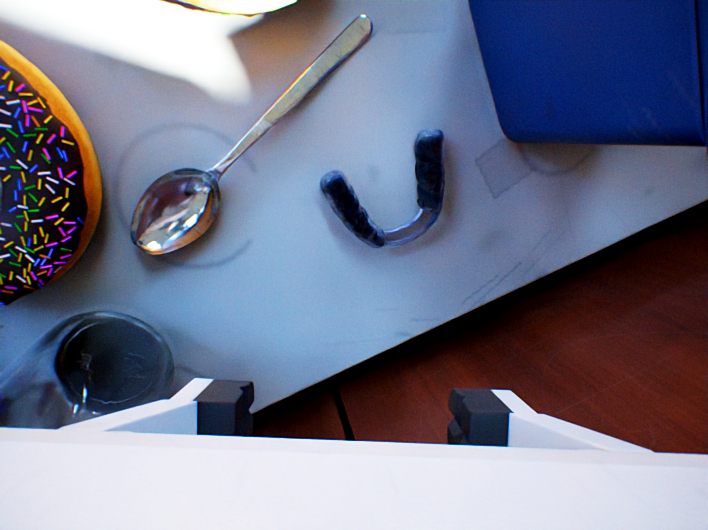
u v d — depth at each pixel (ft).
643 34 0.354
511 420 0.272
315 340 0.696
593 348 0.676
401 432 0.669
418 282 0.703
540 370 0.676
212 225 0.597
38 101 0.426
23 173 0.432
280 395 0.717
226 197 0.588
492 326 0.827
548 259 0.747
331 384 0.884
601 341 0.683
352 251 0.658
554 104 0.495
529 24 0.472
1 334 0.582
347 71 0.568
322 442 0.167
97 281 0.587
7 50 0.428
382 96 0.590
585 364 0.652
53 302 0.583
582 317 0.752
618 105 0.411
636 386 0.583
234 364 0.677
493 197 0.681
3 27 0.472
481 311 0.887
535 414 0.273
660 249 0.846
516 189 0.686
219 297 0.634
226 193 0.586
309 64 0.555
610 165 0.710
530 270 0.746
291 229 0.624
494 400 0.298
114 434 0.167
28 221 0.450
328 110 0.580
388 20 0.559
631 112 0.401
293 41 0.542
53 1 0.475
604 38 0.391
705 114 0.337
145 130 0.538
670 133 0.376
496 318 0.846
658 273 0.782
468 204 0.675
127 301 0.605
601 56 0.403
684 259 0.790
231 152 0.529
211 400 0.277
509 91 0.564
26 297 0.573
